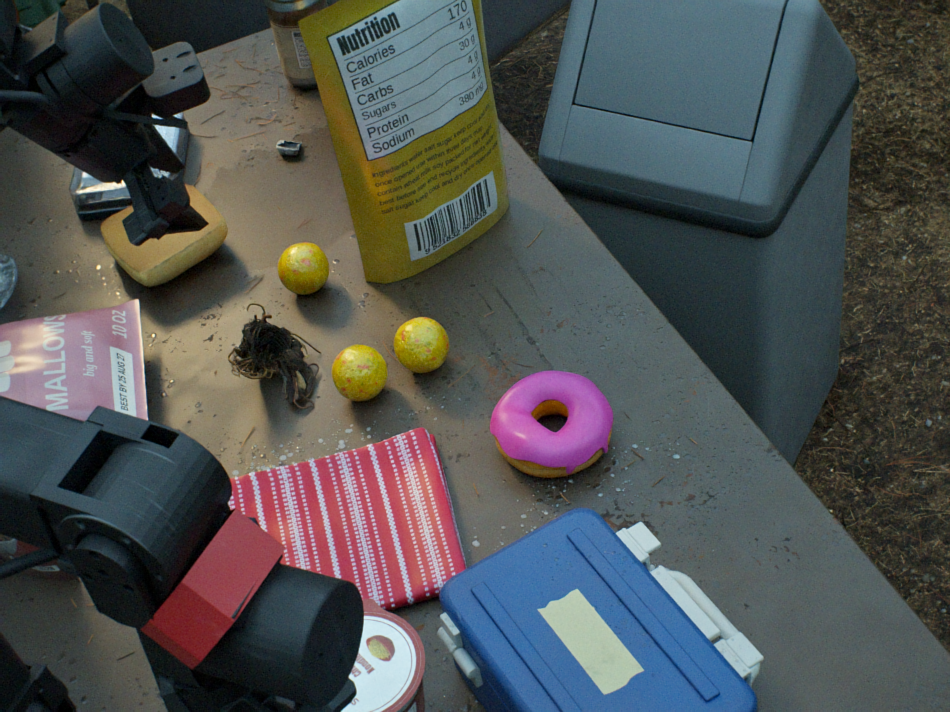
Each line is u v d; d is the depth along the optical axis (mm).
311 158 1596
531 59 3433
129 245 1466
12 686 961
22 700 964
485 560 1069
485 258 1443
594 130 2046
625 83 2025
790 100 1933
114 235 1484
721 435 1244
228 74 1734
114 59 1079
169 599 701
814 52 1945
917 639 1081
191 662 713
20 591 1219
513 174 1532
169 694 764
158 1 2943
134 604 701
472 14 1341
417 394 1323
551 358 1334
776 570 1140
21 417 729
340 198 1539
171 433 713
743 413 1258
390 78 1304
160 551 681
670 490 1209
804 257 2170
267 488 1244
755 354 2137
